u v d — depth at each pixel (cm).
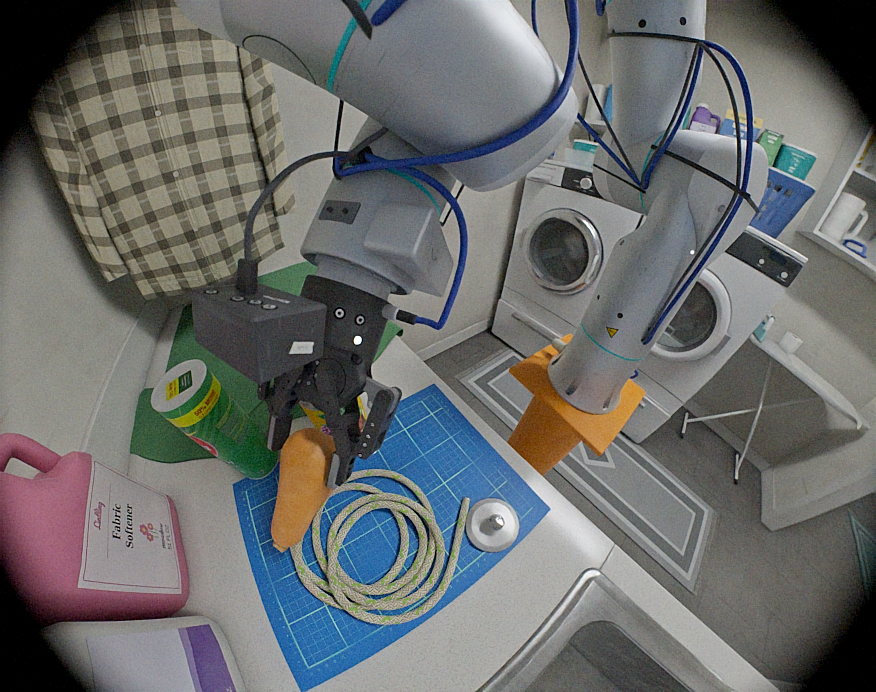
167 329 48.6
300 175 63.2
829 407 59.5
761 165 9.8
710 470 111.1
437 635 16.9
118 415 24.1
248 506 23.8
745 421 111.9
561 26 64.7
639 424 121.2
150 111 16.2
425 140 10.7
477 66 6.6
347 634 15.9
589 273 108.6
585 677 22.2
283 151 36.8
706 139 12.2
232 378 38.5
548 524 26.0
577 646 25.5
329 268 15.5
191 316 52.7
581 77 95.0
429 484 29.4
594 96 16.3
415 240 12.7
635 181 20.2
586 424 36.0
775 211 54.4
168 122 19.3
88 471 10.3
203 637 10.2
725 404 123.4
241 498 24.3
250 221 9.1
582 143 100.9
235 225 39.2
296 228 73.6
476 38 5.6
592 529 25.1
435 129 9.7
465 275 150.1
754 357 99.0
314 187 68.7
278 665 12.2
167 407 14.5
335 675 12.6
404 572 21.4
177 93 17.3
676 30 7.4
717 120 61.0
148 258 29.6
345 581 19.1
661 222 19.2
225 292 9.8
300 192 66.8
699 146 12.8
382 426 17.2
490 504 27.1
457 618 18.3
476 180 13.1
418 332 153.8
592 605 18.2
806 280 60.4
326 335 15.2
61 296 16.4
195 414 16.4
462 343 190.6
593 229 101.6
